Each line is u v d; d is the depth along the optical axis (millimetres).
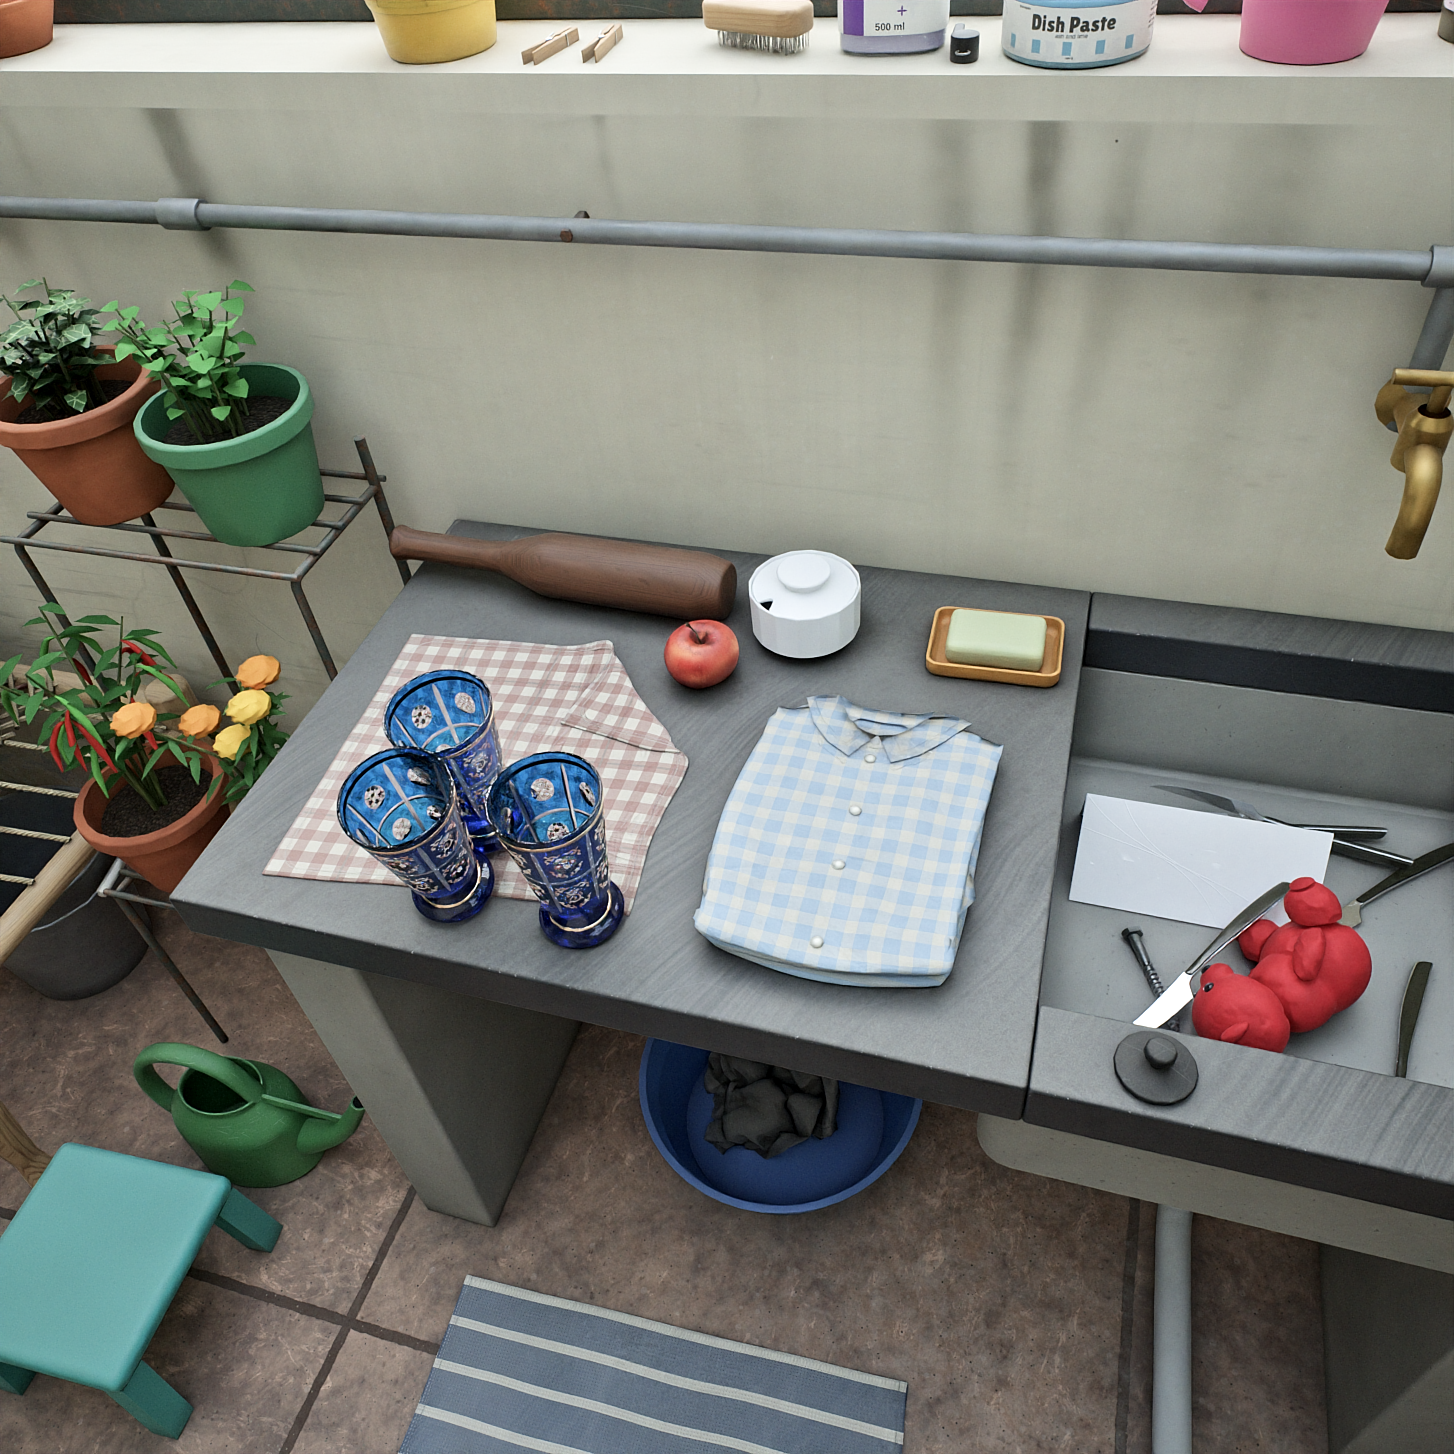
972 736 997
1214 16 920
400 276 1134
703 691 1097
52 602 1234
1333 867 1116
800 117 925
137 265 1216
